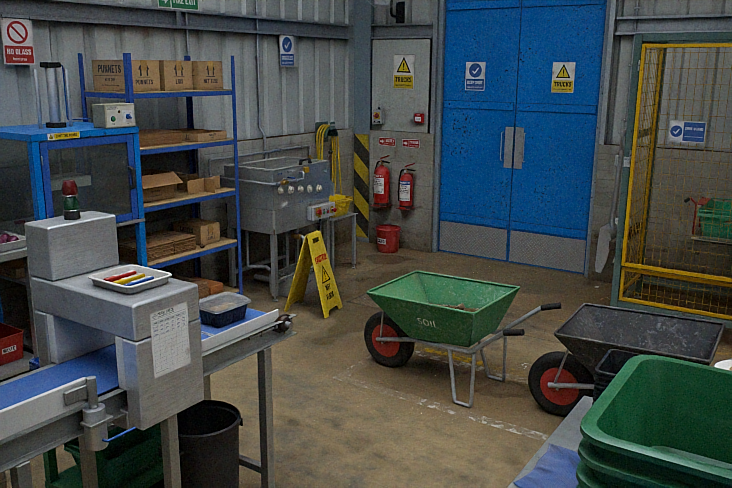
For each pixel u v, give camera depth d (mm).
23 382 2247
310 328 5126
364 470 3329
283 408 3925
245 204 5659
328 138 7125
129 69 4456
